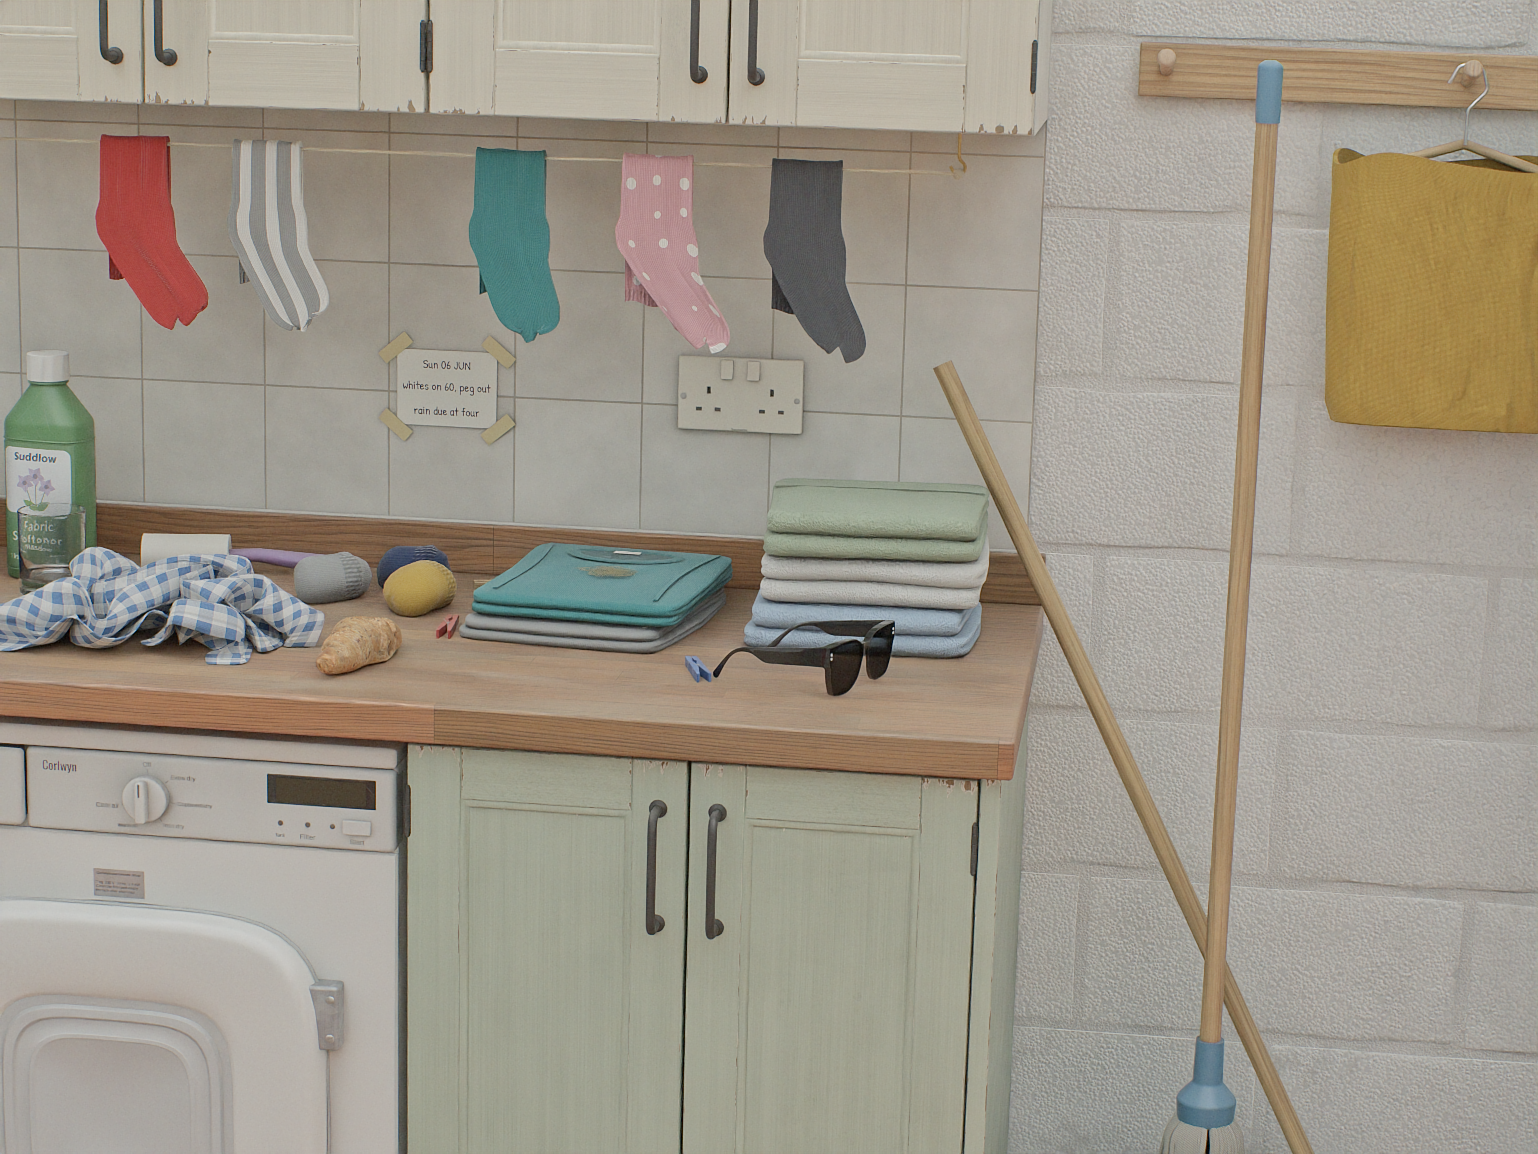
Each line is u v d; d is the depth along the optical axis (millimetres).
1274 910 3543
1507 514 3409
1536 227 3250
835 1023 3019
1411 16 3309
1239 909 3549
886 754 2922
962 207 3409
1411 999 3543
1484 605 3436
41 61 3201
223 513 3594
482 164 3211
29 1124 3142
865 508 3224
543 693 3033
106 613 3207
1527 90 3287
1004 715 2999
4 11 3201
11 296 3585
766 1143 3056
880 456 3482
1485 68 3288
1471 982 3529
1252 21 3333
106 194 3274
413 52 3144
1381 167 3261
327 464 3575
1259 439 3429
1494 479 3403
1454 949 3524
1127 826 3547
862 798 2960
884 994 3005
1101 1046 3607
